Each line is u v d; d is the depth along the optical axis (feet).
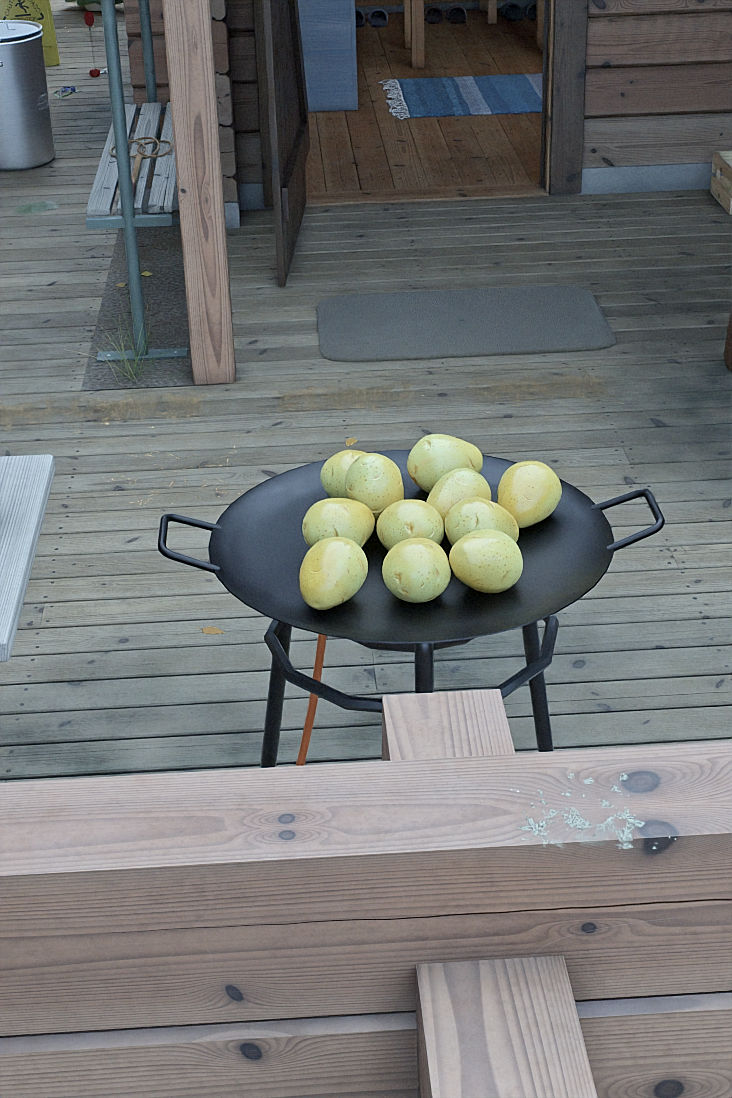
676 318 14.976
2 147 19.773
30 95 19.635
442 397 13.552
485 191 18.573
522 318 15.001
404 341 14.587
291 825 3.999
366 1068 4.229
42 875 3.871
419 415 13.242
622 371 13.927
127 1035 4.153
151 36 16.975
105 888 3.900
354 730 9.404
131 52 17.500
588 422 13.031
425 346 14.468
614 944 4.074
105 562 11.241
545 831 3.951
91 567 11.185
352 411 13.351
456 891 3.965
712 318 14.950
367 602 5.960
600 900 4.004
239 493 12.105
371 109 22.124
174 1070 4.194
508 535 6.136
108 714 9.620
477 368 14.079
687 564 10.986
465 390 13.666
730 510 11.645
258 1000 4.097
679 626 10.294
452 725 4.966
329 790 4.118
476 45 25.482
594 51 17.767
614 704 9.559
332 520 6.112
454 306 15.326
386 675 9.898
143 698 9.761
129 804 4.091
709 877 3.988
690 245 16.793
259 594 5.972
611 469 12.276
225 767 9.166
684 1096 4.342
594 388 13.625
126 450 12.821
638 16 17.656
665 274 16.021
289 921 3.980
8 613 5.246
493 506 6.119
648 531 6.123
